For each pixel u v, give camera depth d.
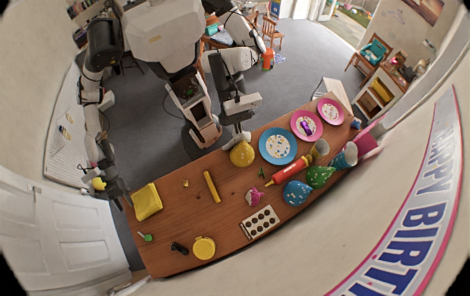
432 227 0.051
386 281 0.056
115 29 0.313
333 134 0.705
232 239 0.517
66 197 0.715
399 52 1.186
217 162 0.658
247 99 0.349
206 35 2.593
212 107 1.810
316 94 1.891
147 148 1.590
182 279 0.401
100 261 0.693
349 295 0.078
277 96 1.870
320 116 0.753
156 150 1.579
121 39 0.325
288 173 0.585
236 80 0.401
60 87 1.129
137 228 0.520
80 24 1.554
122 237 1.133
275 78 2.013
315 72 2.092
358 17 3.846
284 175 0.582
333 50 2.429
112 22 0.307
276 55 2.256
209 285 0.297
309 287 0.142
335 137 0.697
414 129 0.310
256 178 0.624
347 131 0.710
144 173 1.462
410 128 0.352
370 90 1.440
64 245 0.442
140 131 1.690
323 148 0.625
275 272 0.243
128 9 0.327
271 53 1.876
